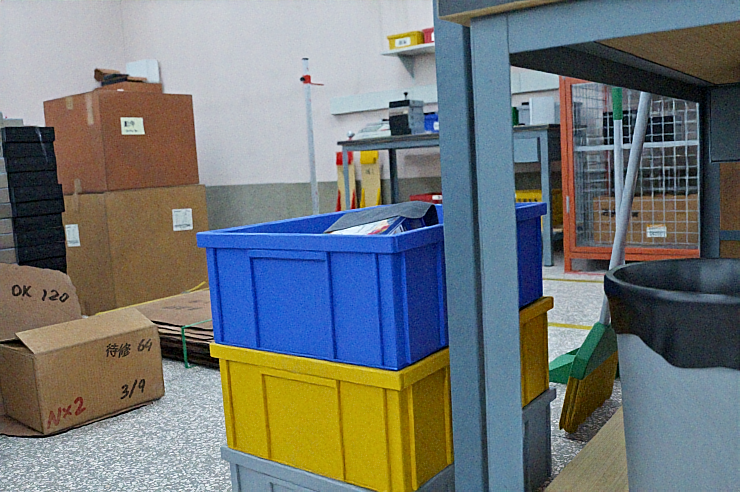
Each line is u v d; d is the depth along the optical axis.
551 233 3.594
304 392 0.942
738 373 0.657
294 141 5.401
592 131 4.004
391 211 1.011
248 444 1.028
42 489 1.320
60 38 6.012
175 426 1.628
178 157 3.122
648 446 0.734
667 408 0.703
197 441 1.529
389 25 4.737
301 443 0.959
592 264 3.598
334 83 5.089
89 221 2.908
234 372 1.024
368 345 0.861
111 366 1.713
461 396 0.828
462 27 0.763
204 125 6.004
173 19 6.070
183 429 1.606
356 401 0.888
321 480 0.938
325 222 1.239
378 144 4.155
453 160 0.792
